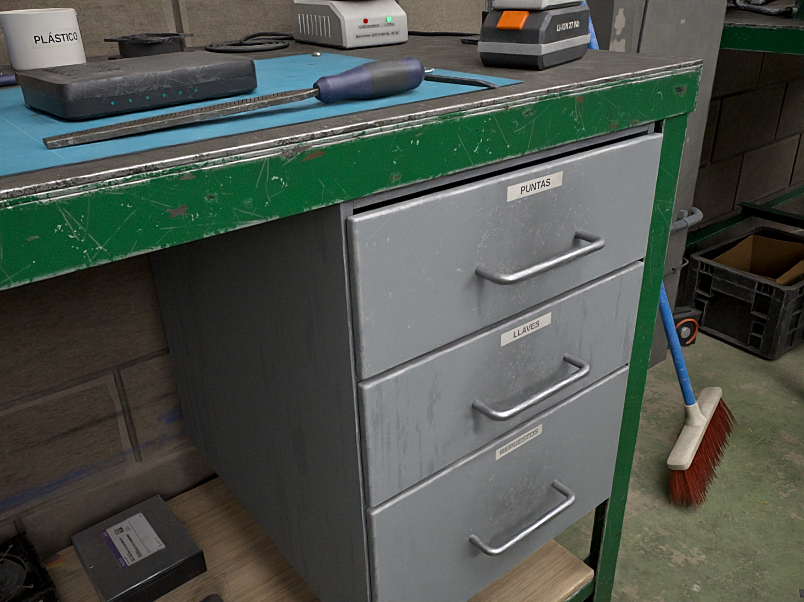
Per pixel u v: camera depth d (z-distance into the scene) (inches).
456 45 35.96
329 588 31.55
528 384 29.10
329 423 25.90
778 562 49.16
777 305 70.25
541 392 27.46
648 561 49.53
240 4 40.79
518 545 33.42
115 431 45.25
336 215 20.80
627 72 26.42
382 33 35.92
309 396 26.65
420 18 49.12
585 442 34.08
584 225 27.67
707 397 60.47
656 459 59.46
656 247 32.36
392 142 20.28
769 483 56.44
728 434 60.58
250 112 20.80
